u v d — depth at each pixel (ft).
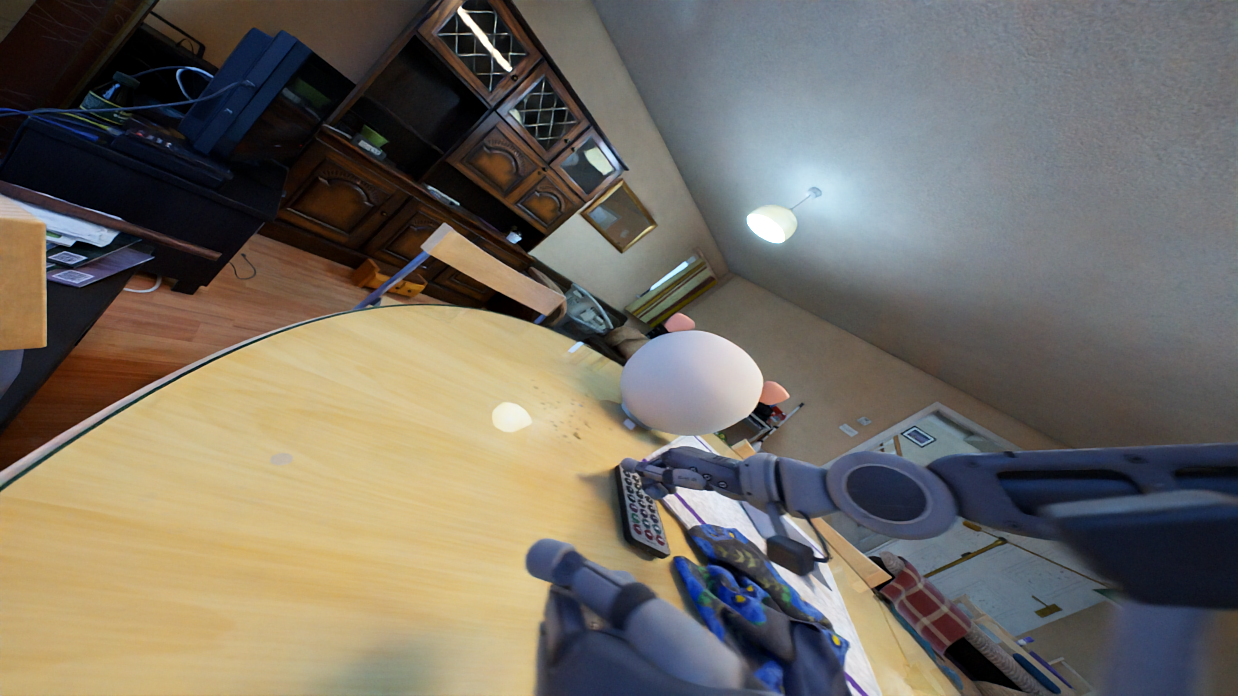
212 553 0.454
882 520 0.722
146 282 3.198
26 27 2.905
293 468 0.609
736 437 12.373
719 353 1.771
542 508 0.936
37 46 3.002
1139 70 2.526
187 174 2.731
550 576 0.418
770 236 6.938
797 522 2.641
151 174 2.614
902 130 4.158
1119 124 2.847
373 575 0.550
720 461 1.055
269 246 5.032
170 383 0.597
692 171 9.039
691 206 10.967
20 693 0.303
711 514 1.592
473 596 0.623
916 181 4.662
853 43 3.670
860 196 5.641
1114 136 2.932
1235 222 2.897
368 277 5.639
